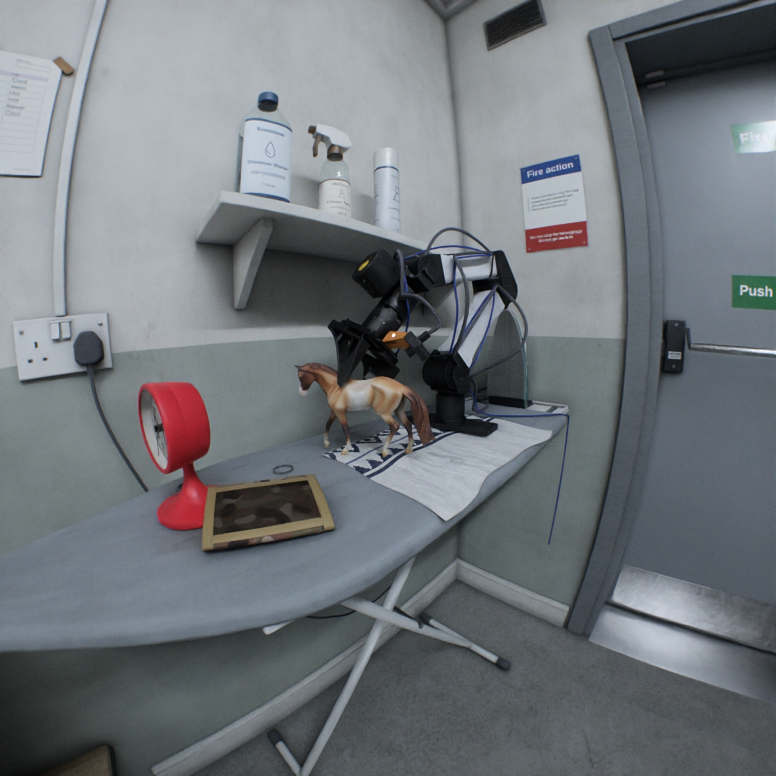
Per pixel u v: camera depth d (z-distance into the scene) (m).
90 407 0.353
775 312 0.511
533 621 0.987
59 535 0.225
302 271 0.600
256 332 0.549
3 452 0.255
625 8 0.408
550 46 0.598
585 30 0.509
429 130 0.820
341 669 0.804
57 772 0.214
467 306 0.503
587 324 0.785
